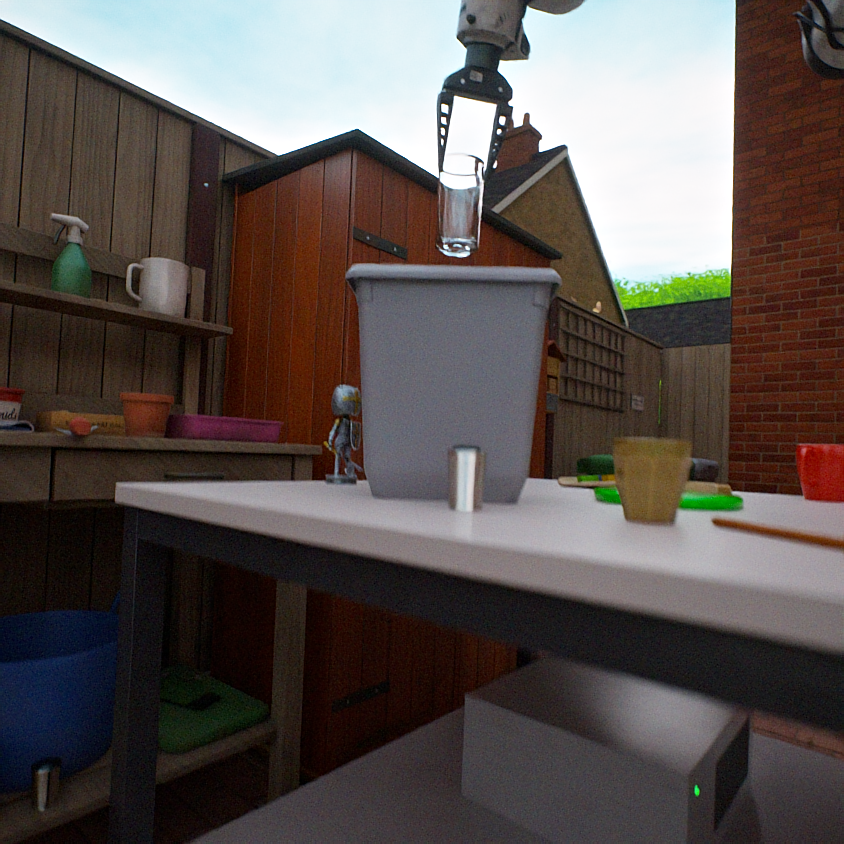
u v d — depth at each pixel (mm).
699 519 658
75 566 1481
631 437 4344
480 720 1026
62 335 1452
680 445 578
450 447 760
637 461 588
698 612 332
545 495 980
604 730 930
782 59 4332
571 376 3525
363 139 1400
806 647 305
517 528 513
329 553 556
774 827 983
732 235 4865
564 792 917
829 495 1108
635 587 356
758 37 4445
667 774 818
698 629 340
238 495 738
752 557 398
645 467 583
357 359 1437
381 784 1070
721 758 932
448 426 759
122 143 1555
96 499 989
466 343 753
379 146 1440
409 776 1101
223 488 847
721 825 941
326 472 1436
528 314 747
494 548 424
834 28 723
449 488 665
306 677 1449
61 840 1222
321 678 1413
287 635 1292
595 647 381
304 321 1522
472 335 752
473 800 1027
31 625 1283
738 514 746
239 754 1603
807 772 1165
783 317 4257
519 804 968
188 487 838
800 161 4228
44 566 1428
